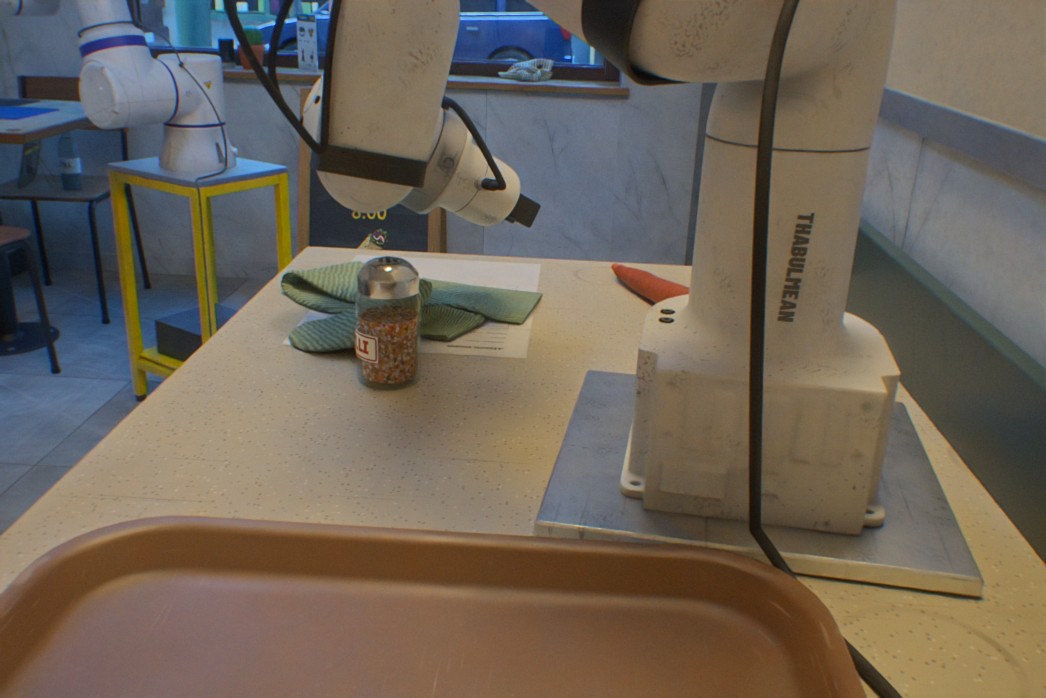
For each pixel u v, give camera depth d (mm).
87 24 2320
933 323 621
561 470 513
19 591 370
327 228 3400
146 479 510
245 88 3745
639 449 492
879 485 511
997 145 587
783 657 376
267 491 502
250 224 3936
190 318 2775
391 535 417
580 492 492
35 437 2590
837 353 479
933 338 620
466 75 3864
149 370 2752
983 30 636
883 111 809
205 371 650
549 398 629
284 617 390
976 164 636
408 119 617
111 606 393
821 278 467
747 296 472
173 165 2525
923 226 725
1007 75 597
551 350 712
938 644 404
